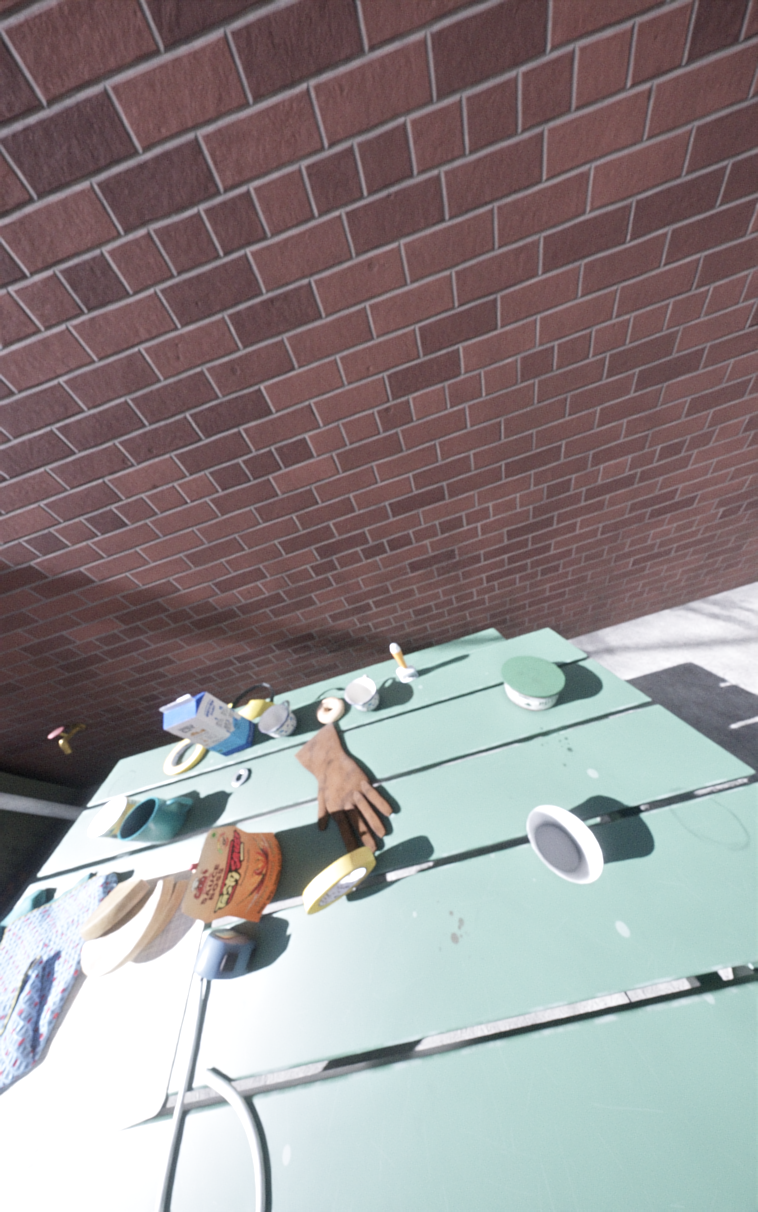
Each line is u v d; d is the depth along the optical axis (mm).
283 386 595
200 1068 313
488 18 381
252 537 798
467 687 651
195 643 1021
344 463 712
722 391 753
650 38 410
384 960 339
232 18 354
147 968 398
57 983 405
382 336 570
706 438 833
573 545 1018
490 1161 230
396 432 686
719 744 875
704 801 371
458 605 1123
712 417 795
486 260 526
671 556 1145
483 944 326
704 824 354
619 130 457
